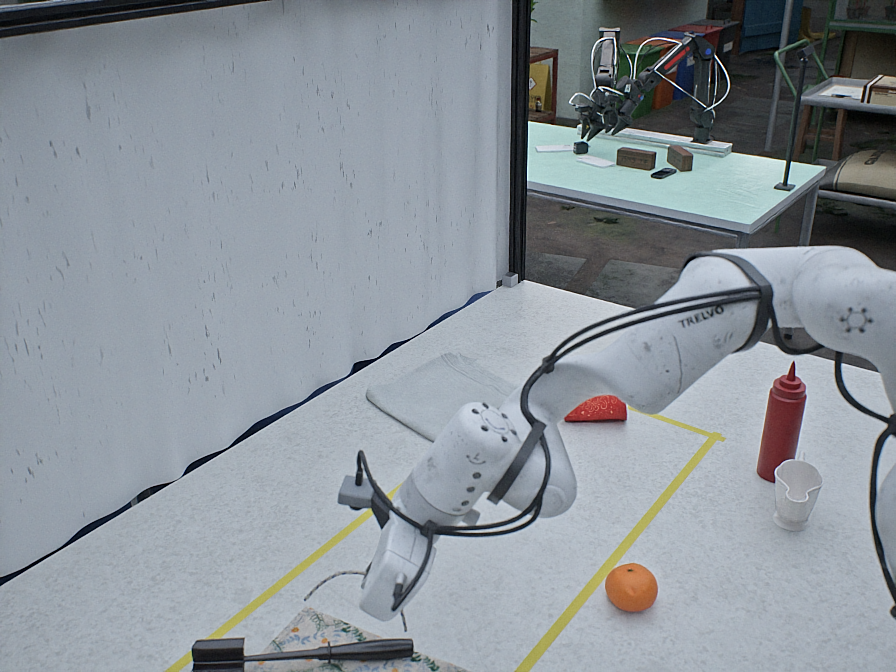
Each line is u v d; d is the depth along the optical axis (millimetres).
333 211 1626
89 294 1257
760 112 7517
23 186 1152
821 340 817
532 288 2135
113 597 1226
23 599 1226
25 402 1214
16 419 1210
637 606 1161
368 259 1735
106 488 1374
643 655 1117
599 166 3545
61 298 1234
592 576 1246
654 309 820
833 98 4697
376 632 1160
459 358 1805
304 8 1455
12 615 1199
